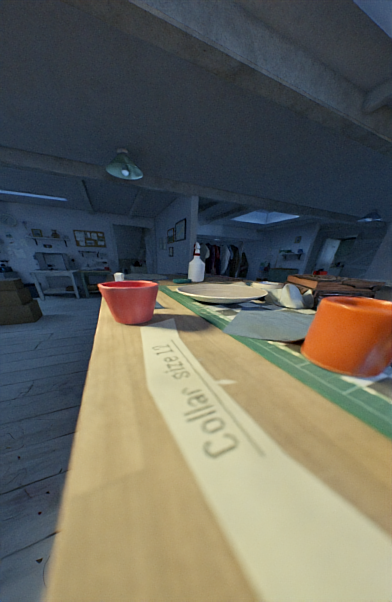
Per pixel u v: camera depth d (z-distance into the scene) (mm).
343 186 2188
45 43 792
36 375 1296
